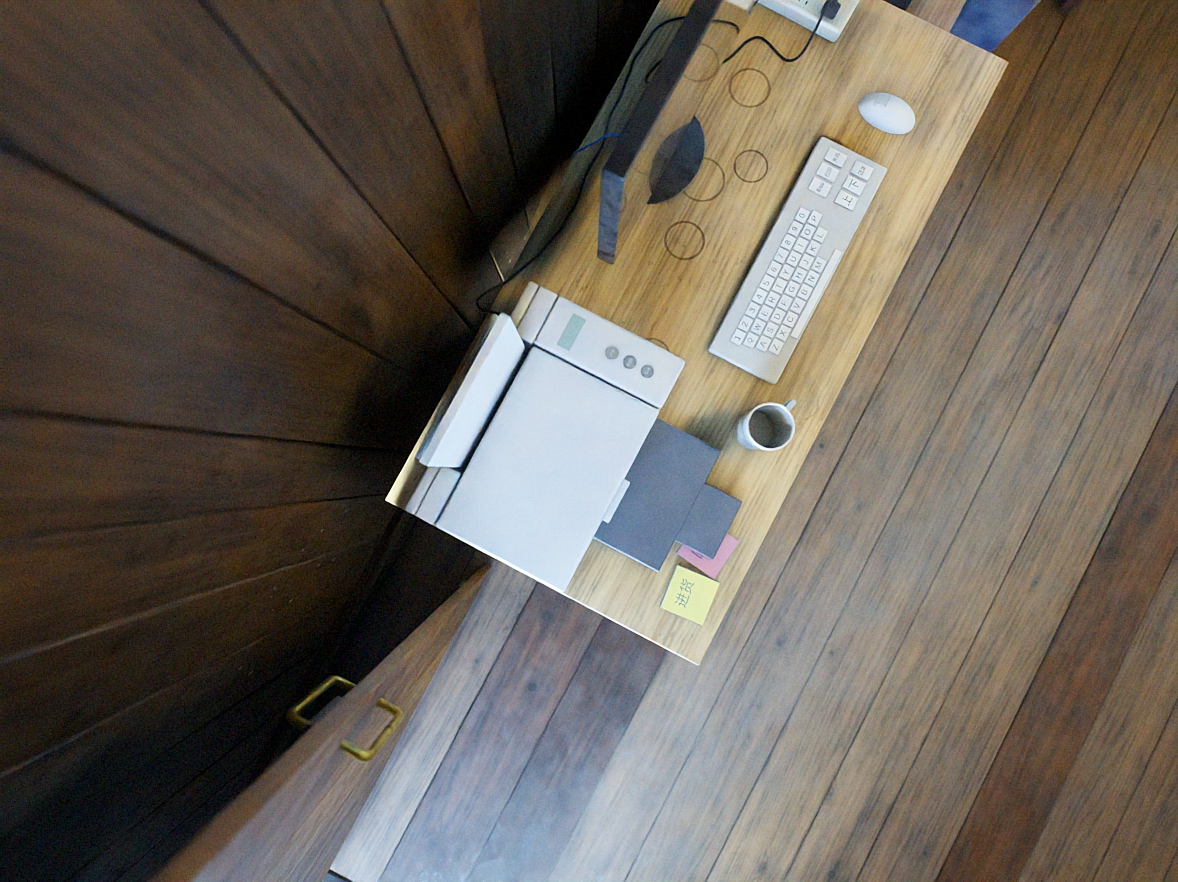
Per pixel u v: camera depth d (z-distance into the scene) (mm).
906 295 1878
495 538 971
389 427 1191
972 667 1814
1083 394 1858
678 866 1785
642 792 1797
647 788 1797
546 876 1784
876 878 1781
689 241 1135
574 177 1142
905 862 1783
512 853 1788
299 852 922
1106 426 1853
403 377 1126
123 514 594
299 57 516
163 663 816
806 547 1836
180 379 573
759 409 1082
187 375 580
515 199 1217
